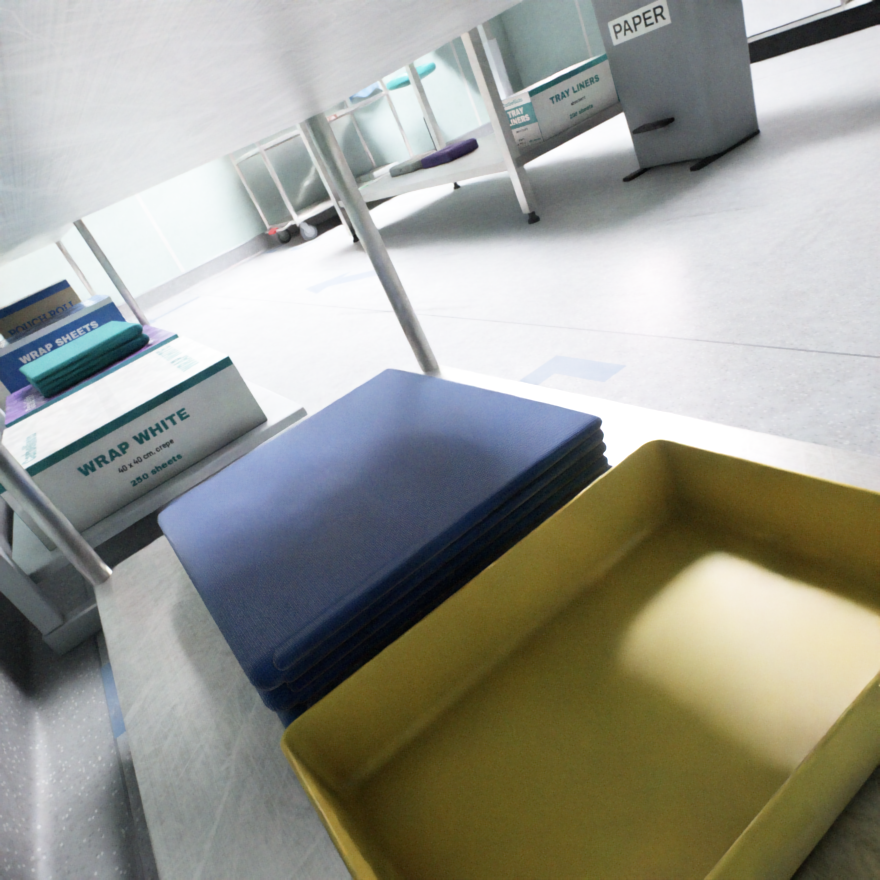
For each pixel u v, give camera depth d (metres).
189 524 0.596
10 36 0.093
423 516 0.458
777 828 0.236
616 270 1.386
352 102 4.423
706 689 0.341
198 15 0.124
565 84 2.020
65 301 2.185
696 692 0.342
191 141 0.374
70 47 0.109
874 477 0.424
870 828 0.266
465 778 0.350
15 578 0.863
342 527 0.487
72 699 0.816
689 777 0.306
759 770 0.297
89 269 3.841
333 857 0.344
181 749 0.456
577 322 1.226
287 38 0.189
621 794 0.312
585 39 4.405
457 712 0.389
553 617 0.424
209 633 0.564
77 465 0.932
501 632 0.412
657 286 1.225
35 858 0.609
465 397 0.601
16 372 1.792
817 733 0.301
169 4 0.110
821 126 1.725
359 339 1.689
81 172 0.284
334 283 2.456
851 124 1.634
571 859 0.296
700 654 0.360
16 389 1.800
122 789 0.650
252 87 0.261
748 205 1.416
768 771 0.296
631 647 0.381
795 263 1.082
